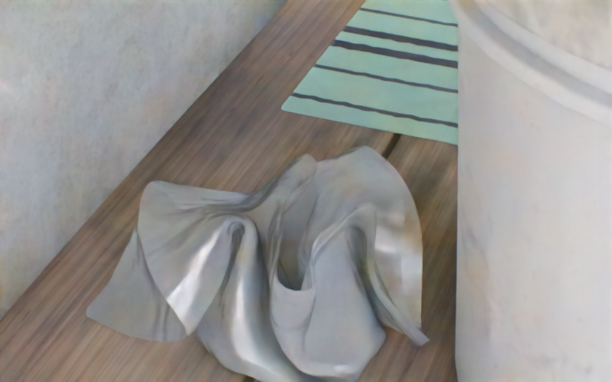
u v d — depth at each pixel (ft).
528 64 1.187
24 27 2.085
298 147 2.360
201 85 2.960
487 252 1.468
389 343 1.862
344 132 2.408
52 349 1.849
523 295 1.411
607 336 1.322
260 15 3.251
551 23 1.116
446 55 2.688
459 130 1.524
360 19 2.852
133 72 2.569
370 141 2.378
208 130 2.417
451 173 2.276
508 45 1.220
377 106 2.492
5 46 2.038
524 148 1.284
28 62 2.129
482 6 1.276
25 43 2.102
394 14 2.877
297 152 2.344
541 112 1.227
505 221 1.387
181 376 1.800
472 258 1.534
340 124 2.435
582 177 1.218
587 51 1.092
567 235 1.283
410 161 2.312
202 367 1.818
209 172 2.284
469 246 1.541
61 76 2.262
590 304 1.311
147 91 2.661
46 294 1.968
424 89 2.553
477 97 1.366
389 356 1.836
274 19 2.860
